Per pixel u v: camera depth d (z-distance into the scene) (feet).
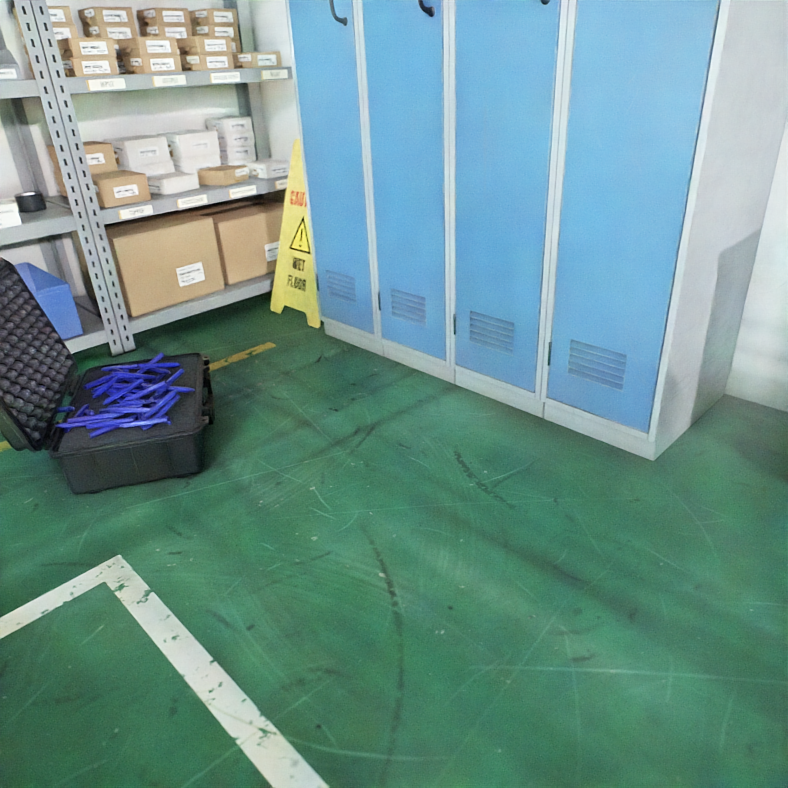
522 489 4.492
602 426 4.948
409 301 5.944
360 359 6.566
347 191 5.988
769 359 5.232
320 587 3.732
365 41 5.175
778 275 4.960
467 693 3.071
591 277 4.476
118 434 4.633
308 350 6.829
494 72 4.442
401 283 5.911
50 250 7.428
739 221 4.475
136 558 4.020
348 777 2.734
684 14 3.490
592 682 3.097
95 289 6.522
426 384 6.000
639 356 4.431
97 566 3.968
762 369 5.301
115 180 6.452
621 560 3.828
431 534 4.107
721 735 2.833
